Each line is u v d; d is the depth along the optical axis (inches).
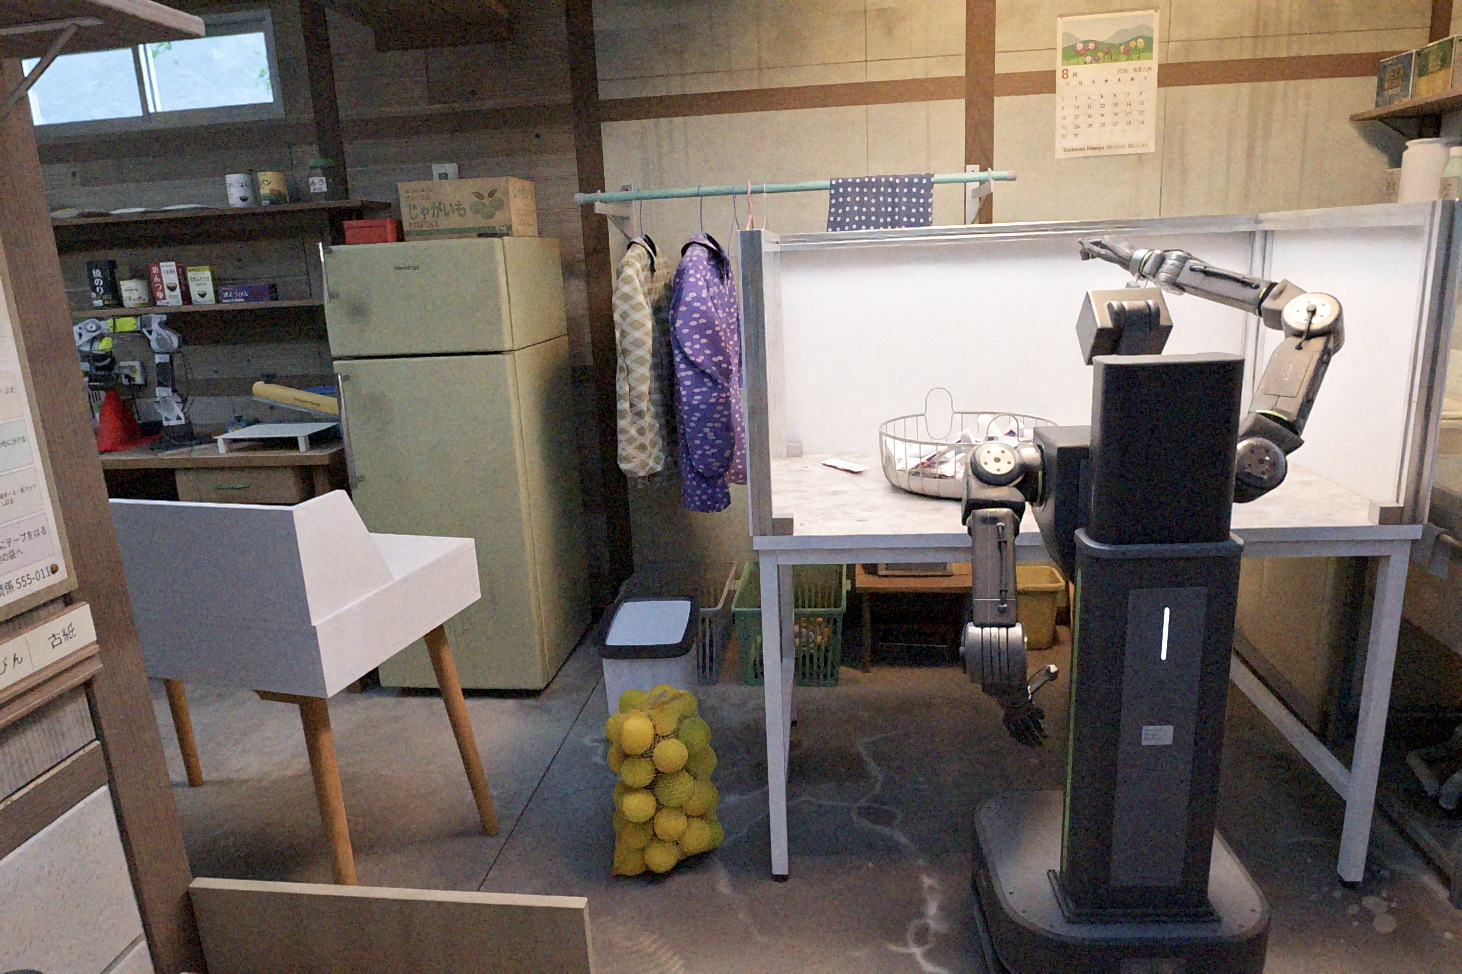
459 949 42.35
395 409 106.30
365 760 101.73
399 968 43.06
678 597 100.42
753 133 117.86
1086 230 89.52
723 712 108.91
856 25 113.32
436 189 106.25
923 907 75.09
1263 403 61.18
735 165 119.09
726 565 129.09
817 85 115.48
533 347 111.37
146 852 41.23
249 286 125.10
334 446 113.34
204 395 135.85
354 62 121.61
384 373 105.39
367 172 125.01
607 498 132.19
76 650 37.23
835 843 83.84
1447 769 89.88
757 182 119.28
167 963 42.30
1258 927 57.52
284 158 125.91
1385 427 70.62
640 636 91.44
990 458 60.36
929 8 111.88
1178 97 110.97
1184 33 109.20
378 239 106.97
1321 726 95.32
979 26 111.60
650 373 106.13
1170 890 58.23
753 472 69.93
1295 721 83.93
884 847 82.93
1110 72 111.05
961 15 111.64
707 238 110.87
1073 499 57.64
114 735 39.59
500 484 107.01
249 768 101.02
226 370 134.57
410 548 78.55
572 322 126.70
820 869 80.39
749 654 113.63
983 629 55.61
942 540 69.86
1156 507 52.90
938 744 99.64
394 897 42.12
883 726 103.97
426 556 76.17
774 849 78.20
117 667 39.84
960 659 118.66
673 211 121.43
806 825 86.69
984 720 104.16
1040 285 92.34
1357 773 72.21
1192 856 57.54
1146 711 55.28
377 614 68.48
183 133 126.57
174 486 140.33
